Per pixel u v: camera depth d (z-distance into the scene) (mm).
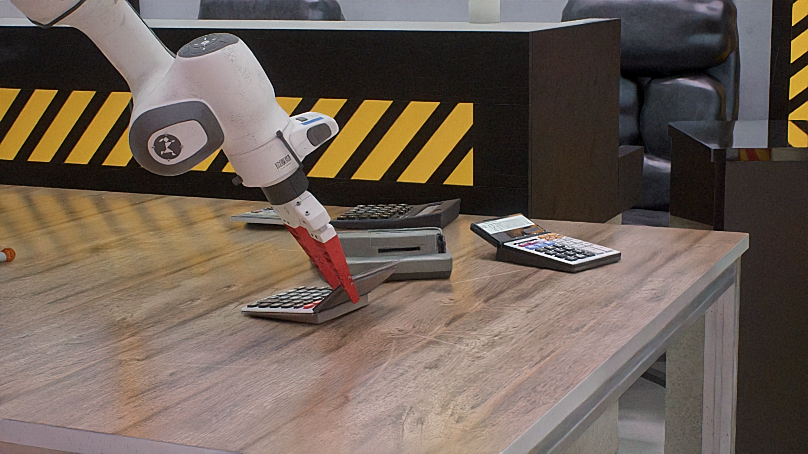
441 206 2554
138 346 1764
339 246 1766
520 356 1703
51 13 1626
